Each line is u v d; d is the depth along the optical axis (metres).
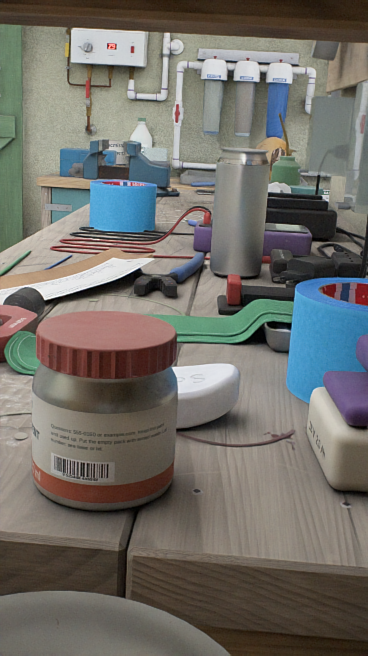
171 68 3.509
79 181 3.187
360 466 0.397
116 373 0.351
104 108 3.582
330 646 0.388
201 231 1.089
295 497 0.398
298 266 0.860
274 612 0.345
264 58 3.459
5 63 3.414
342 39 0.234
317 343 0.516
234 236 0.906
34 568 0.352
